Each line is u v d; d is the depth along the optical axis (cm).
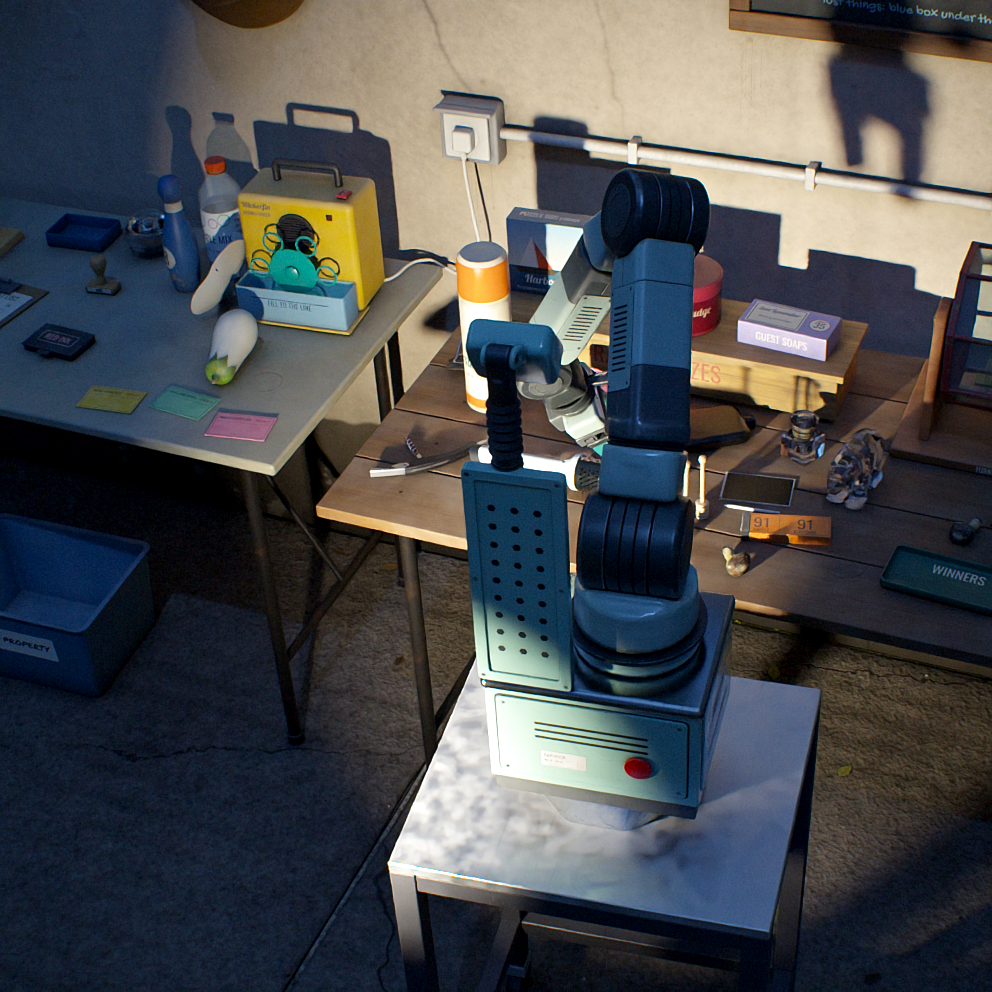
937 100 275.9
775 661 348.2
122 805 328.2
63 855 318.9
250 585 376.4
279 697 348.9
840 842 310.4
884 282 299.5
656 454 193.1
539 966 293.5
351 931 301.6
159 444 291.4
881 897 300.0
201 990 293.3
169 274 334.5
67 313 325.7
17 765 337.8
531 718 204.8
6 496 406.8
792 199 297.2
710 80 290.1
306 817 323.1
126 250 343.1
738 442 279.6
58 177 361.5
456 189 323.8
